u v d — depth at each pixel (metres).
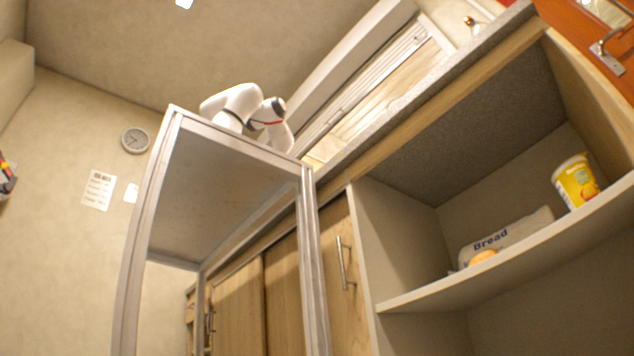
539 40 0.479
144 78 1.972
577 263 0.582
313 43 1.995
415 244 0.820
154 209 0.441
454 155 0.796
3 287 0.850
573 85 0.451
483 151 0.793
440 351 0.640
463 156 0.804
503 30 0.467
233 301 1.140
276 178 0.814
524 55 0.515
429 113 0.608
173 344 1.478
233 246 1.064
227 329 1.116
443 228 0.994
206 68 2.031
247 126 1.295
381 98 8.742
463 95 0.556
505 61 0.483
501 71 0.555
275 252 1.020
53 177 1.381
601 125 0.408
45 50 1.444
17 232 1.053
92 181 1.598
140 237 0.405
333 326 0.680
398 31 1.531
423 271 0.775
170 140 0.530
